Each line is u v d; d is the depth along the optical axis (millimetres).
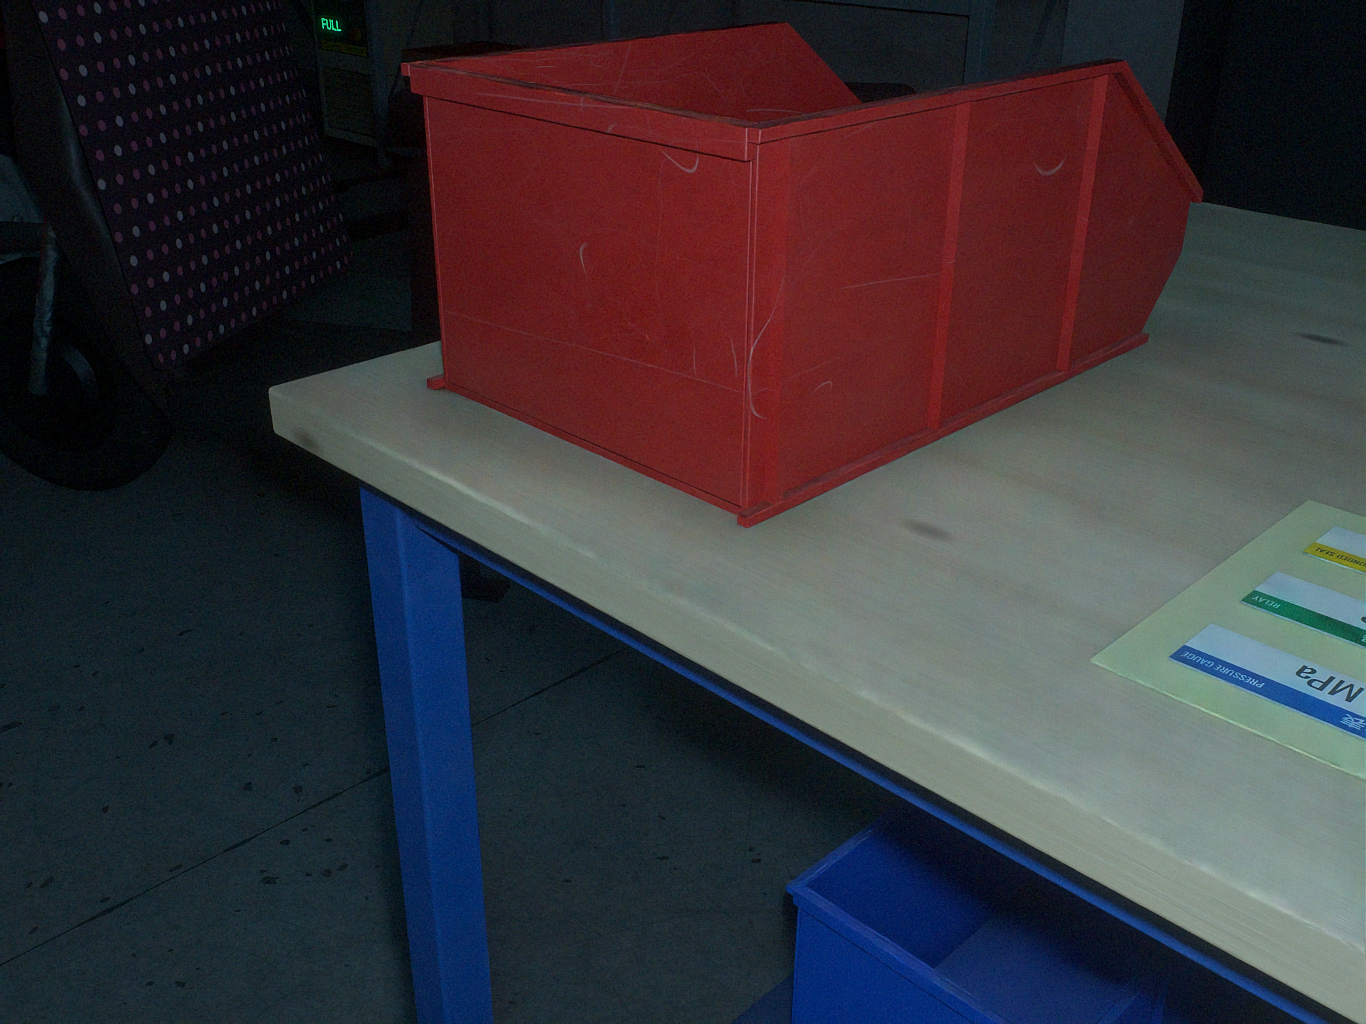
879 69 3792
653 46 669
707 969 1381
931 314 568
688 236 497
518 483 550
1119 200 654
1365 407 631
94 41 1792
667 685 1851
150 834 1565
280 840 1557
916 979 823
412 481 575
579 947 1408
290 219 2195
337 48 4947
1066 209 620
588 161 523
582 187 531
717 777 1668
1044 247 617
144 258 1873
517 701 1814
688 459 535
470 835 761
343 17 4859
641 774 1672
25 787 1642
